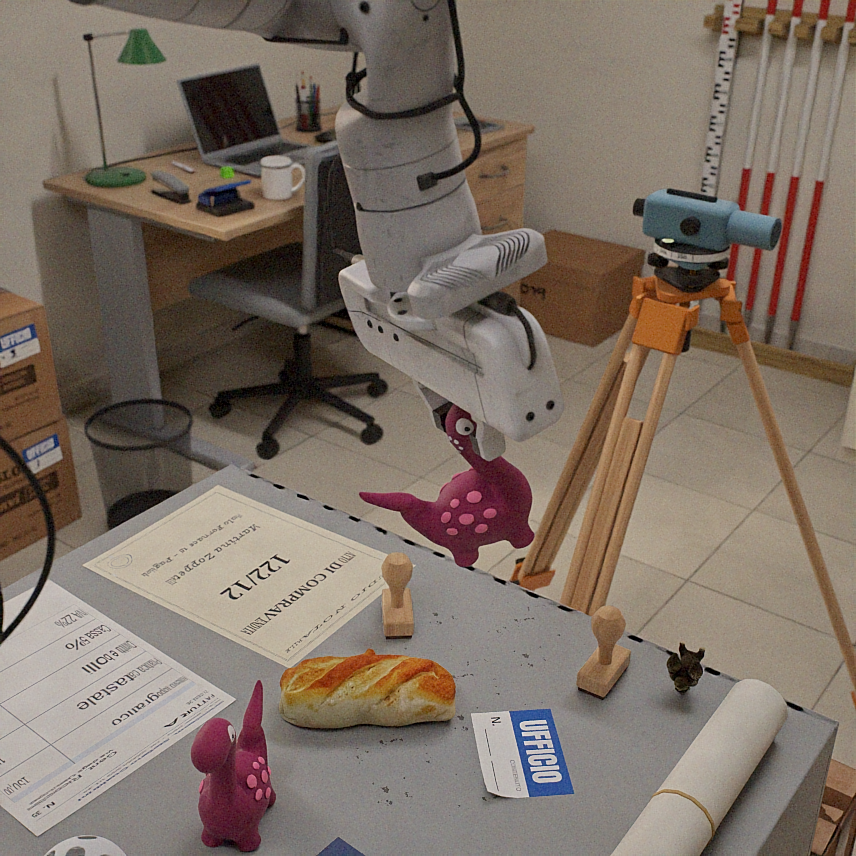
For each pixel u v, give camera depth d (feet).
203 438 11.023
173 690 3.527
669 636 8.394
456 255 2.203
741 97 12.122
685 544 9.469
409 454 10.777
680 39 12.286
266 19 1.875
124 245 10.084
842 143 11.676
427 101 2.090
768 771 3.250
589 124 13.308
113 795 3.150
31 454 9.119
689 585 8.959
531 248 2.188
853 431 10.505
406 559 3.711
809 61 11.573
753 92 12.026
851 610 8.696
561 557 9.284
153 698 3.495
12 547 9.232
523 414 2.211
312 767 3.247
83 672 3.599
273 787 3.179
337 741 3.339
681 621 8.554
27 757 3.274
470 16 13.728
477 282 2.144
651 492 10.201
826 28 11.047
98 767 3.240
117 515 9.321
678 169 12.851
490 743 3.336
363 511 9.878
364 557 4.172
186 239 11.117
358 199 2.221
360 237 2.288
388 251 2.233
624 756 3.296
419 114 2.079
